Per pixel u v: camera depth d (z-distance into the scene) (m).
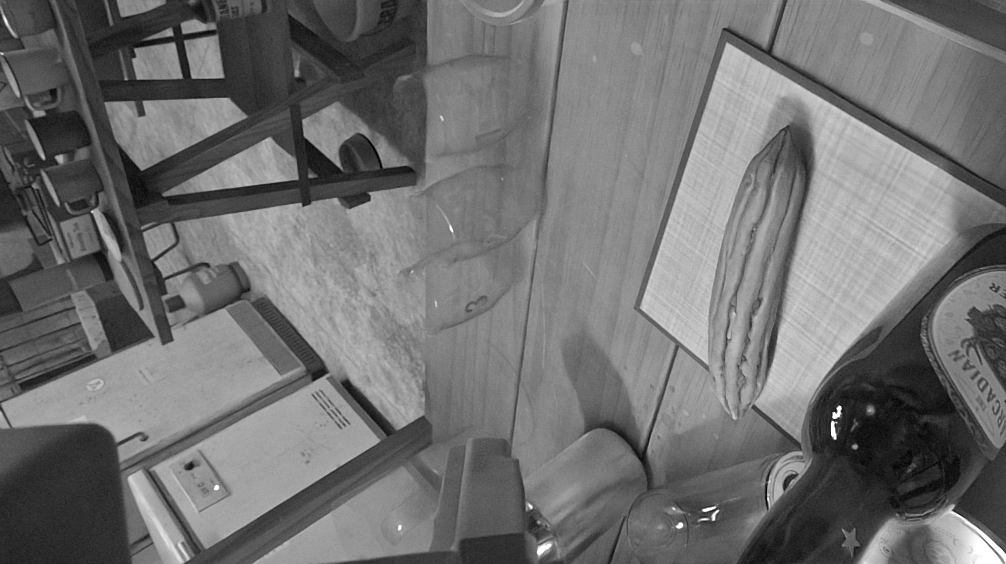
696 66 0.405
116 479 0.074
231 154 1.736
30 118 1.430
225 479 2.829
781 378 0.443
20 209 1.838
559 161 0.516
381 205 2.449
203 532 2.664
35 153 1.732
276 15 1.858
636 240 0.492
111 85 2.060
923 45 0.318
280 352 3.398
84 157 1.599
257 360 3.345
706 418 0.509
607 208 0.500
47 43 1.435
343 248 2.802
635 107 0.448
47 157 1.443
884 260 0.366
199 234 4.127
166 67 3.446
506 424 0.719
